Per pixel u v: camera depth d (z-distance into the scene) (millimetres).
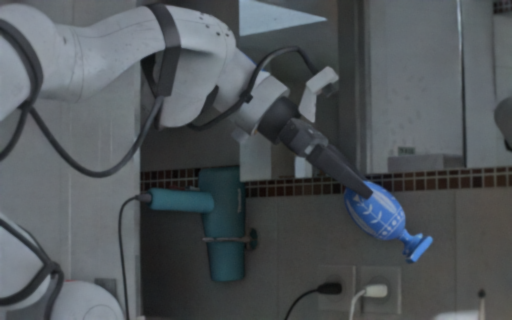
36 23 955
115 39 1078
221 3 2063
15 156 1956
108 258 1905
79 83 1061
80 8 1954
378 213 1186
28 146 1952
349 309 1772
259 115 1207
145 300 2169
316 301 1838
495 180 1593
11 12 946
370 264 1757
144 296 2172
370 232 1200
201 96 1173
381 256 1742
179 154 2127
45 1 1969
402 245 1712
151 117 1136
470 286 1613
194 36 1110
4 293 1007
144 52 1080
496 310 1576
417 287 1686
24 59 940
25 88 947
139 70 1955
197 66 1140
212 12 2081
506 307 1563
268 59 1205
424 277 1677
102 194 1917
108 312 1064
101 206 1915
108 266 1904
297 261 1875
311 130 1217
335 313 1805
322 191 1844
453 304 1633
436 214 1668
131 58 1077
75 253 1918
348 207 1206
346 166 1182
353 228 1788
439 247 1660
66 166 1929
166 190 1788
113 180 1915
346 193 1208
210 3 2086
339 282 1791
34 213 1940
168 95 1157
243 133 1240
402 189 1719
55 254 1926
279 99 1222
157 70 1169
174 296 2105
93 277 1908
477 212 1612
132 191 1906
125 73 1926
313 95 1223
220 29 1147
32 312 1076
